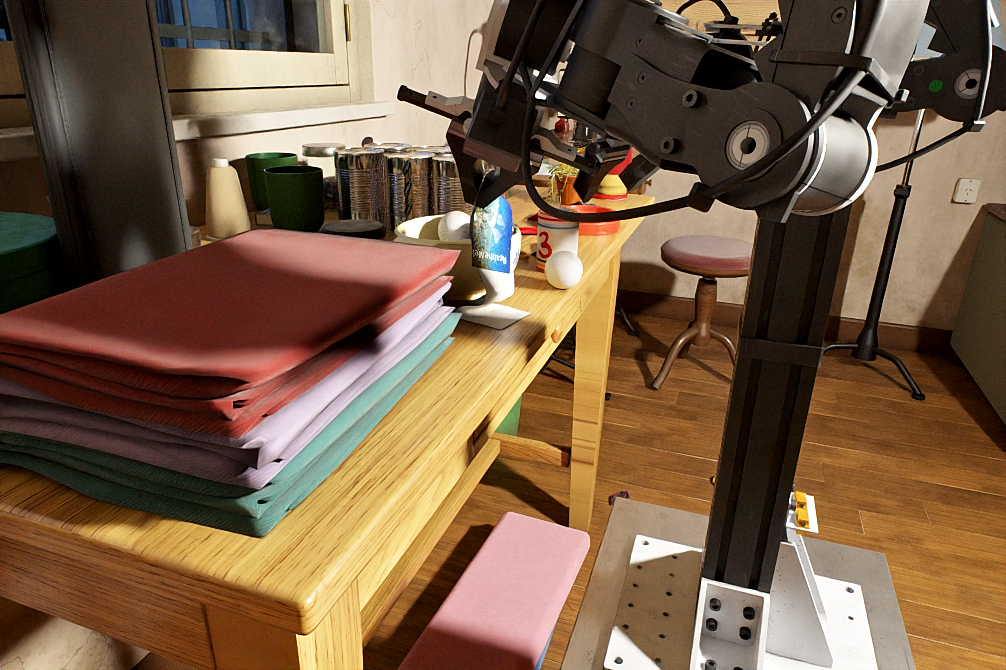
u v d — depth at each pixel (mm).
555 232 793
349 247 584
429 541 1212
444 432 460
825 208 363
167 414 353
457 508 1329
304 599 316
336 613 445
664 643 644
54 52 515
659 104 357
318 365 404
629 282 2889
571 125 2745
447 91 1831
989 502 1685
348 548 349
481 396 513
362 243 595
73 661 952
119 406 361
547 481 1731
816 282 517
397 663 1197
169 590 344
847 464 1835
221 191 905
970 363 2268
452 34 1810
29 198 800
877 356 2537
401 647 1230
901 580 1419
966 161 2333
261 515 362
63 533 360
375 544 372
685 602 694
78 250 558
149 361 356
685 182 2671
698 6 2434
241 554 342
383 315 484
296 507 379
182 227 790
